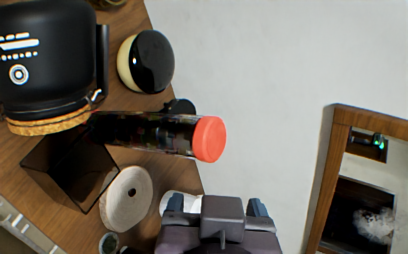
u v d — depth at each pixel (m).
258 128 0.458
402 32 0.201
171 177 0.560
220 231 0.180
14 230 0.378
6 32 0.136
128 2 0.292
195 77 0.424
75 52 0.177
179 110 0.415
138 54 0.296
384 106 0.293
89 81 0.213
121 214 0.443
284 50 0.307
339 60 0.277
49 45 0.157
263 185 0.588
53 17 0.144
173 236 0.192
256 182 0.592
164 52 0.323
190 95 0.467
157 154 0.493
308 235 0.651
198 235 0.194
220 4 0.286
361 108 0.314
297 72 0.327
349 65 0.275
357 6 0.206
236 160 0.564
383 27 0.209
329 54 0.278
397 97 0.271
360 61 0.262
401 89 0.258
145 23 0.335
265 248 0.185
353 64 0.271
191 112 0.428
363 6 0.202
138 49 0.293
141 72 0.313
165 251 0.183
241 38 0.321
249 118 0.449
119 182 0.412
